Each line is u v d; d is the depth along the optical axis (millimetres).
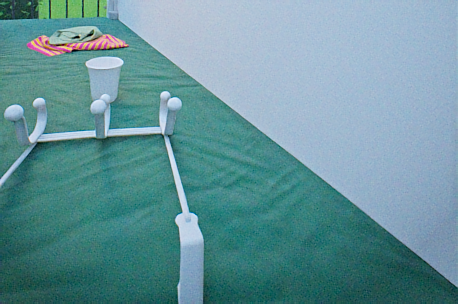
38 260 269
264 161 421
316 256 286
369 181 336
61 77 678
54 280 254
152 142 452
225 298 246
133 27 1176
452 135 269
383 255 293
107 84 558
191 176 383
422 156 290
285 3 451
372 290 261
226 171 396
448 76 271
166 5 871
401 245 305
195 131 489
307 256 286
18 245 282
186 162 410
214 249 286
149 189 357
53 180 363
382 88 323
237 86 562
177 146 445
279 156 435
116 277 258
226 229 309
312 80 406
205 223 314
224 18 600
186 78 718
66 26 1188
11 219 309
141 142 450
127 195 346
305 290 257
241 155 432
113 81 564
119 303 239
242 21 547
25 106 537
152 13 978
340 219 330
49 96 581
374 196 332
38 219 309
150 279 257
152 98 600
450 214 272
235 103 567
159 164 403
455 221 269
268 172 399
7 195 338
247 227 312
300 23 425
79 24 1239
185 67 761
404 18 303
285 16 451
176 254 280
